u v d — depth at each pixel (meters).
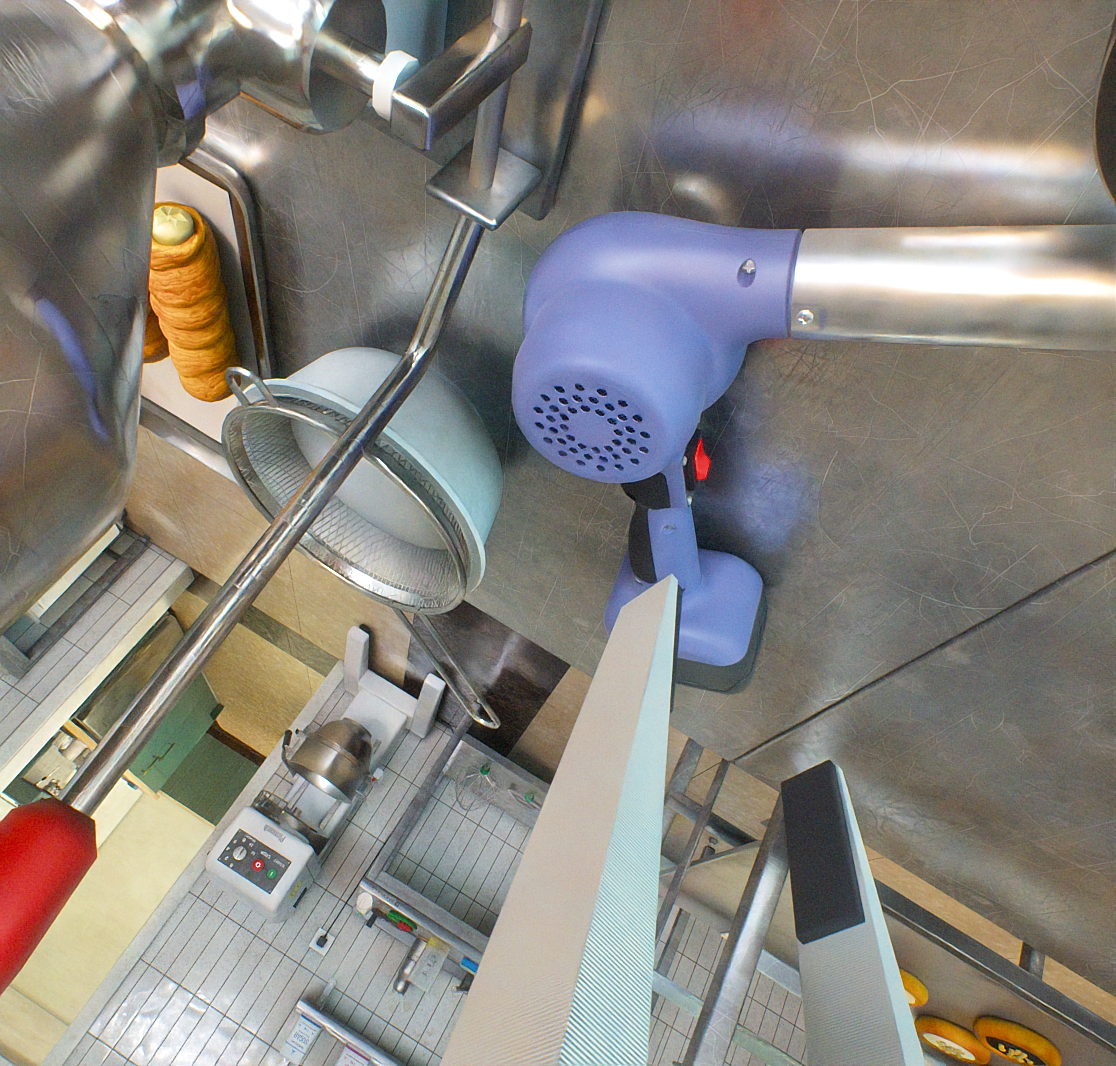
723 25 0.246
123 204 0.174
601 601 0.554
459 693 0.569
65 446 0.149
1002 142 0.233
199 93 0.207
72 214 0.151
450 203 0.288
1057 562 0.337
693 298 0.263
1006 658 0.396
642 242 0.263
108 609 3.943
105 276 0.160
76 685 3.740
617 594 0.425
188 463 3.051
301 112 0.227
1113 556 0.324
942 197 0.252
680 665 0.421
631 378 0.254
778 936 1.025
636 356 0.254
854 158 0.256
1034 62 0.215
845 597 0.422
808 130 0.256
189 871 3.485
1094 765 0.425
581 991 0.056
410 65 0.223
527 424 0.289
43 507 0.151
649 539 0.369
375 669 3.881
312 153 0.371
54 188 0.147
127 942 7.328
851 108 0.246
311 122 0.232
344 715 3.693
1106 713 0.391
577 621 0.595
